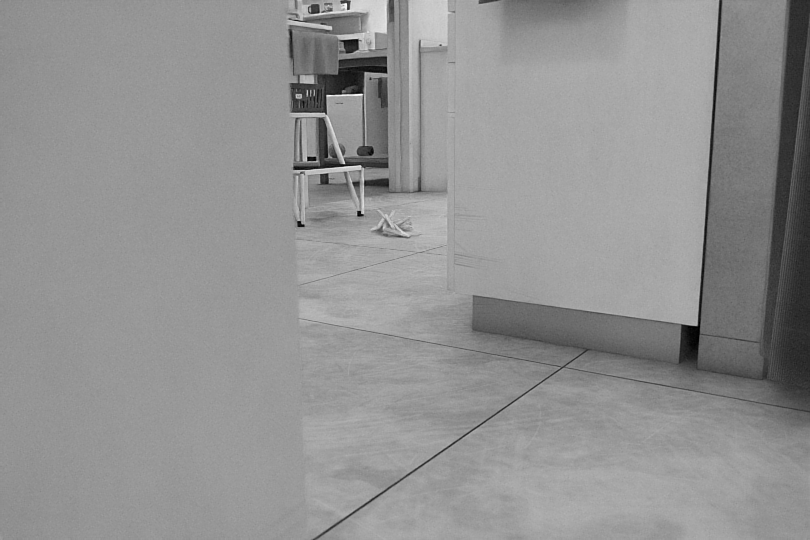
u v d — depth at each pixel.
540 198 1.345
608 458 0.911
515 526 0.761
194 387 0.345
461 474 0.874
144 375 0.321
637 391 1.134
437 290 1.817
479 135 1.392
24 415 0.277
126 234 0.306
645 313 1.272
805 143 0.944
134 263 0.311
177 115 0.321
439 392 1.139
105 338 0.303
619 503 0.804
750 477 0.857
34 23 0.265
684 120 1.184
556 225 1.336
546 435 0.980
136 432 0.320
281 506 0.404
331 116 6.448
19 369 0.274
